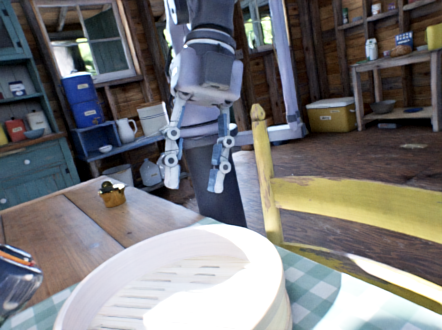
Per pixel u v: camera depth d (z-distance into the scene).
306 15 4.683
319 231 1.986
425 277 1.450
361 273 0.479
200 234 0.492
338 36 4.472
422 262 1.542
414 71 4.005
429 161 2.674
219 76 0.358
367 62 3.752
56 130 2.679
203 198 0.799
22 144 2.379
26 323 0.472
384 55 3.931
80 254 0.646
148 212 0.785
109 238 0.689
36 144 2.449
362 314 0.353
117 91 3.372
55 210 0.970
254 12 5.748
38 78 2.579
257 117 0.535
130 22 3.243
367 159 3.025
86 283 0.413
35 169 2.459
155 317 0.391
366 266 0.468
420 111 3.695
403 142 3.276
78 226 0.799
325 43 4.819
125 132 3.092
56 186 2.678
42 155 2.476
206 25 0.382
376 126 4.106
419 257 1.578
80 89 2.760
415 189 0.388
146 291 0.445
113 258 0.456
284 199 0.549
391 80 4.243
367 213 0.448
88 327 0.401
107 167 3.377
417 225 0.398
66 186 2.590
